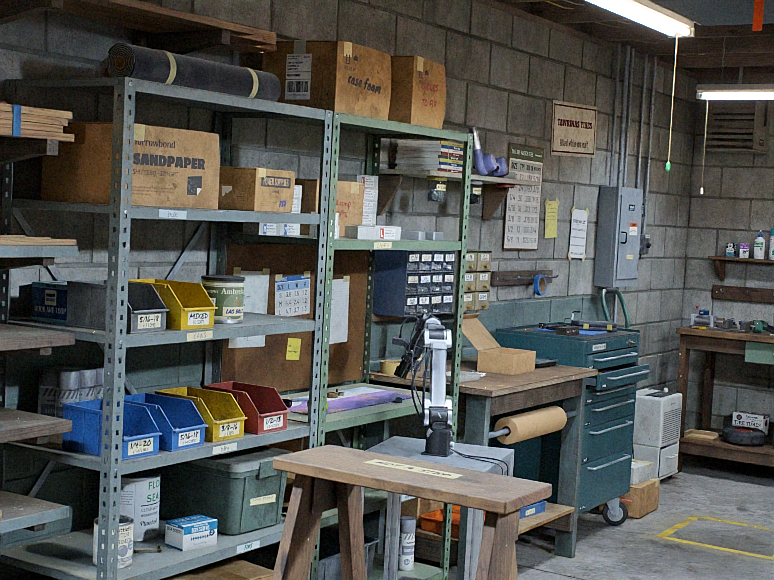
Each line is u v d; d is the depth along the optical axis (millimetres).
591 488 5824
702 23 3636
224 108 4015
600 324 6106
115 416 3235
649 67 7381
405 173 4895
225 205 3729
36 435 3151
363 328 4990
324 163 3919
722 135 7650
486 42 5694
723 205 8035
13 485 3566
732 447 7419
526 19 6015
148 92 3245
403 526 4755
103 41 3719
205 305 3567
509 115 5938
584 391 5543
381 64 4267
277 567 1874
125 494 3667
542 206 6319
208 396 3794
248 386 3966
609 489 6013
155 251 3977
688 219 8170
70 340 3221
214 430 3610
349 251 4863
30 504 3265
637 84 7249
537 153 6196
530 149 6128
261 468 3821
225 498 3785
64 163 3403
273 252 4459
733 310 8020
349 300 4890
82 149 3356
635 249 7092
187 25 3601
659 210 7709
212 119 4157
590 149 6751
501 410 4873
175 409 3613
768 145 7866
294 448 4522
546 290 6437
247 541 3750
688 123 8020
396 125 4258
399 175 4934
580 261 6768
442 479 1789
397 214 5174
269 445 4385
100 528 3262
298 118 4299
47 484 3674
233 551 3697
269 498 3896
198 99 3408
